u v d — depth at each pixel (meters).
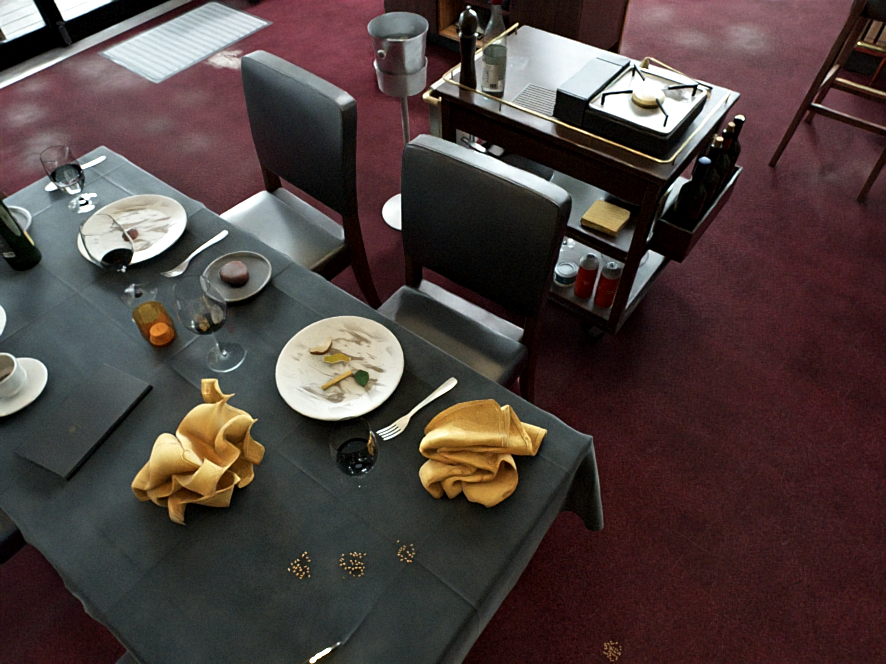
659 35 3.737
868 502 1.887
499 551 1.073
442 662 0.976
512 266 1.540
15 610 1.749
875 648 1.638
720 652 1.640
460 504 1.128
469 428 1.171
